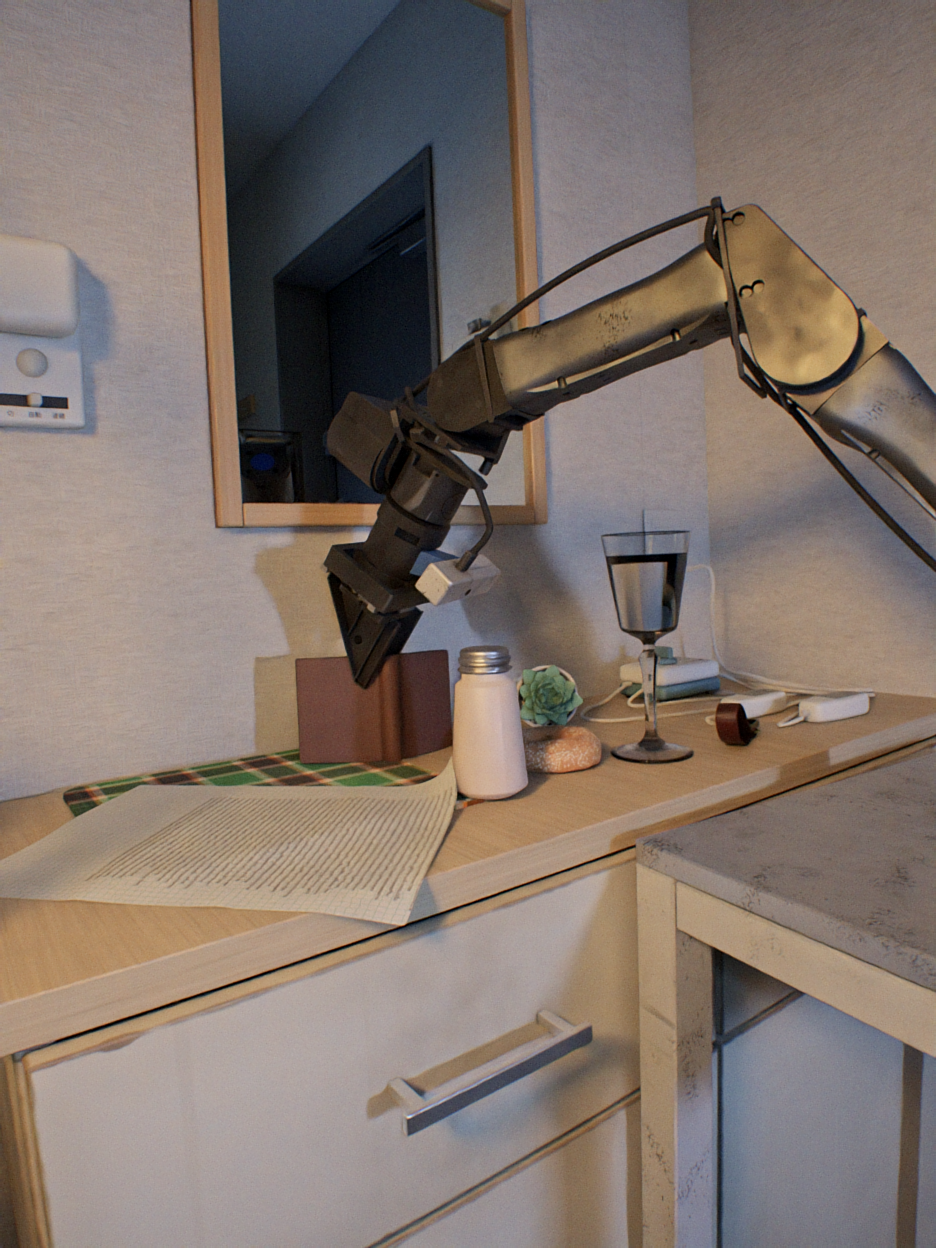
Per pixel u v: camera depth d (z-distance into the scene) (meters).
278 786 0.631
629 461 1.057
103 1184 0.336
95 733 0.680
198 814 0.561
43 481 0.651
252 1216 0.377
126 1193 0.342
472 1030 0.453
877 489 0.951
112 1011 0.346
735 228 0.477
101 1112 0.335
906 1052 0.779
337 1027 0.402
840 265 0.963
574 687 0.792
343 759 0.698
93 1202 0.333
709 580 1.163
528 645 0.963
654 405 1.083
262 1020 0.378
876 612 0.964
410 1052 0.429
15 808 0.609
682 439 1.119
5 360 0.615
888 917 0.382
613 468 1.040
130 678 0.696
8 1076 0.386
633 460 1.061
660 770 0.642
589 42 0.996
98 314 0.671
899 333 0.913
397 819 0.535
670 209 1.093
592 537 1.021
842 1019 0.699
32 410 0.628
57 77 0.643
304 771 0.678
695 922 0.472
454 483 0.626
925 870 0.435
